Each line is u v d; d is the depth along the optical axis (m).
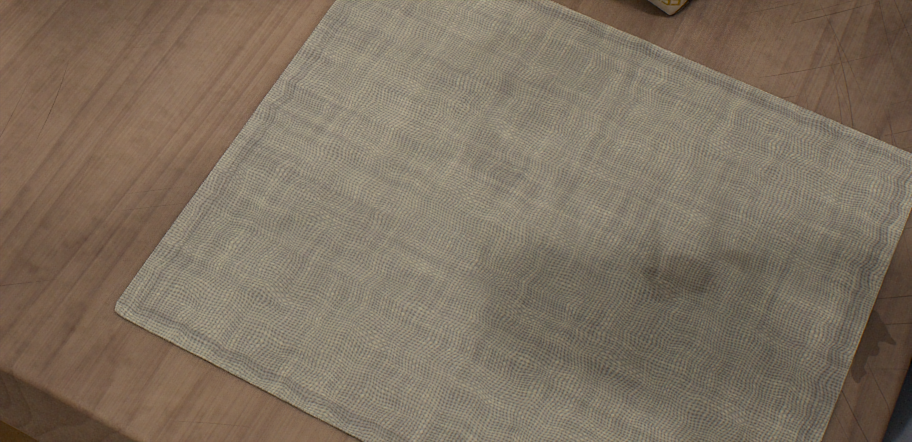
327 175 0.726
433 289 0.693
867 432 0.664
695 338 0.686
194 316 0.679
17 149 0.727
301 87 0.756
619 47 0.781
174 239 0.701
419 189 0.724
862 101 0.770
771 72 0.778
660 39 0.787
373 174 0.728
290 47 0.771
